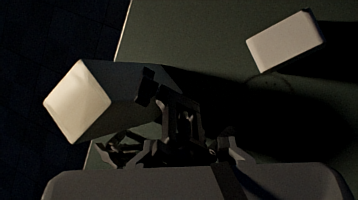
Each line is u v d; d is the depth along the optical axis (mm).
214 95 534
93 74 374
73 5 1611
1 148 1895
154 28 566
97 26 1565
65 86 388
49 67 1703
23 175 1843
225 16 516
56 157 1735
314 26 367
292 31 375
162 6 557
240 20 507
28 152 1813
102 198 216
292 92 485
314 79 472
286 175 222
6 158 1886
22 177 1847
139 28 578
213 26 525
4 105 1857
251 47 396
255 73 505
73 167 1695
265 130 506
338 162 469
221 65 525
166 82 528
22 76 1784
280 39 381
